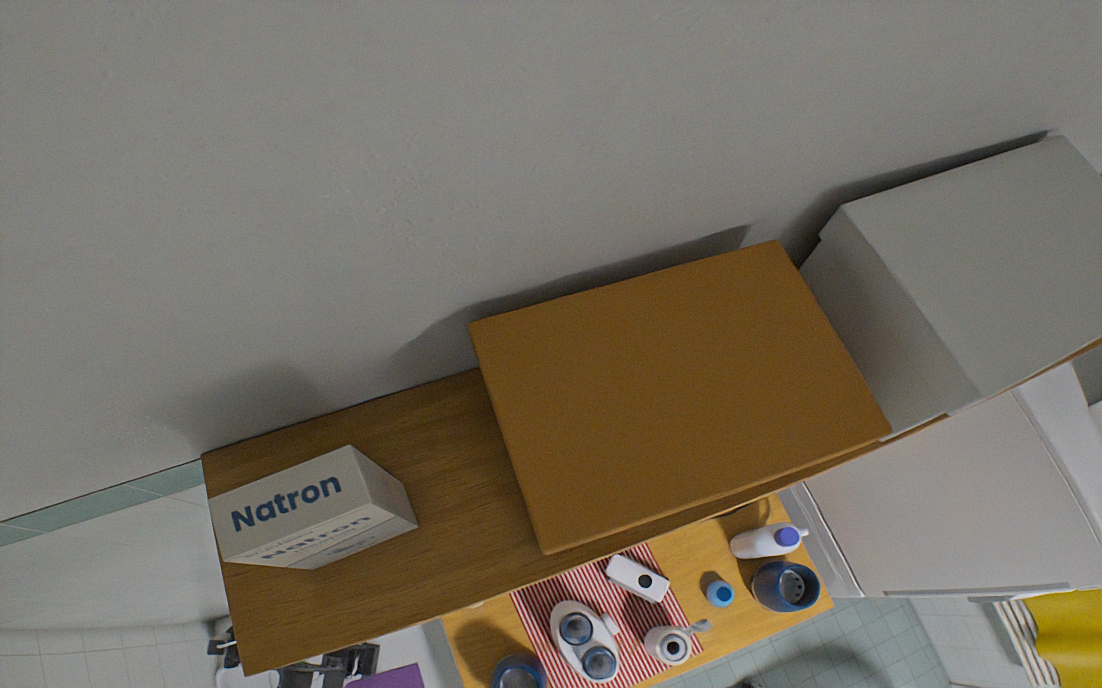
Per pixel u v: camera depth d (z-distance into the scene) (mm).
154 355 367
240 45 205
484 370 426
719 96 328
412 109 264
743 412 412
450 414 551
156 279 304
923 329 429
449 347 514
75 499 527
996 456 915
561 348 433
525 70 266
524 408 413
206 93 218
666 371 425
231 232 294
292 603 478
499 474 526
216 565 1012
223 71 212
